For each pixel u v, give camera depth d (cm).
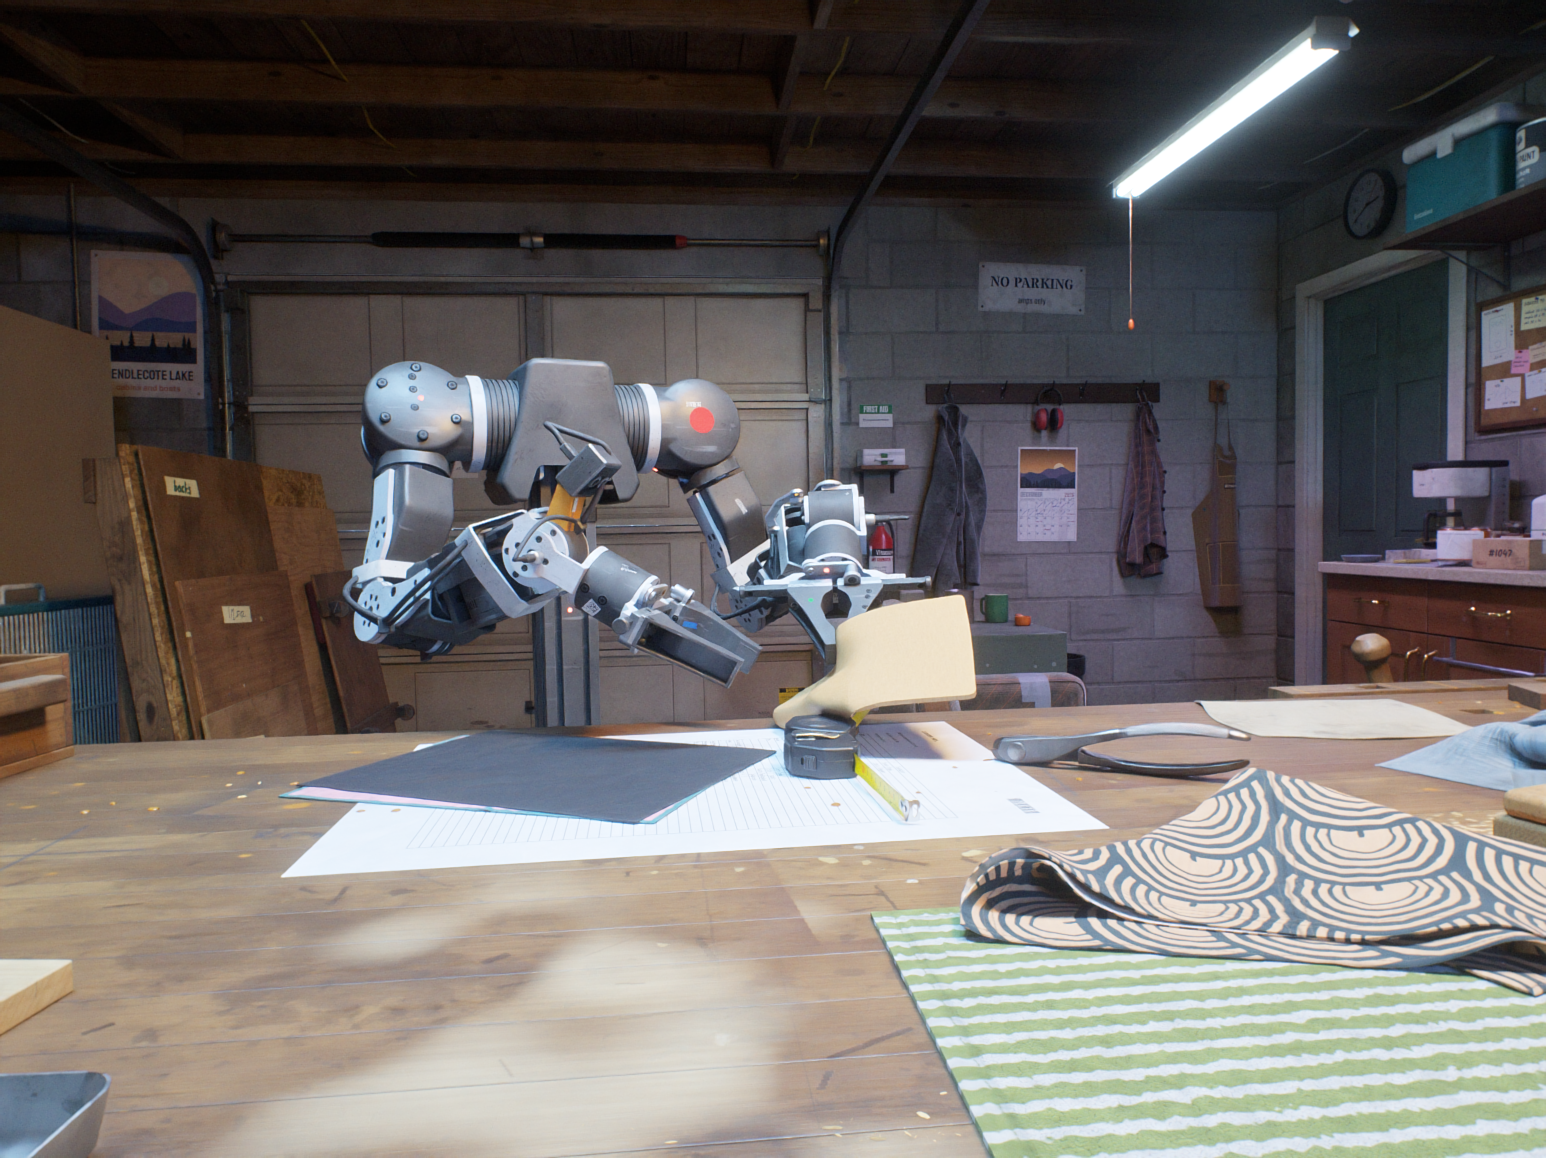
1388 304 421.8
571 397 111.9
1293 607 481.3
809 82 369.7
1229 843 52.0
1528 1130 29.5
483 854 57.4
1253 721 90.3
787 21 307.9
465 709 455.0
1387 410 423.9
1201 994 38.4
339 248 443.7
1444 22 329.4
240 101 351.7
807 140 430.9
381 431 104.1
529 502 118.2
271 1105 32.5
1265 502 492.4
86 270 433.6
